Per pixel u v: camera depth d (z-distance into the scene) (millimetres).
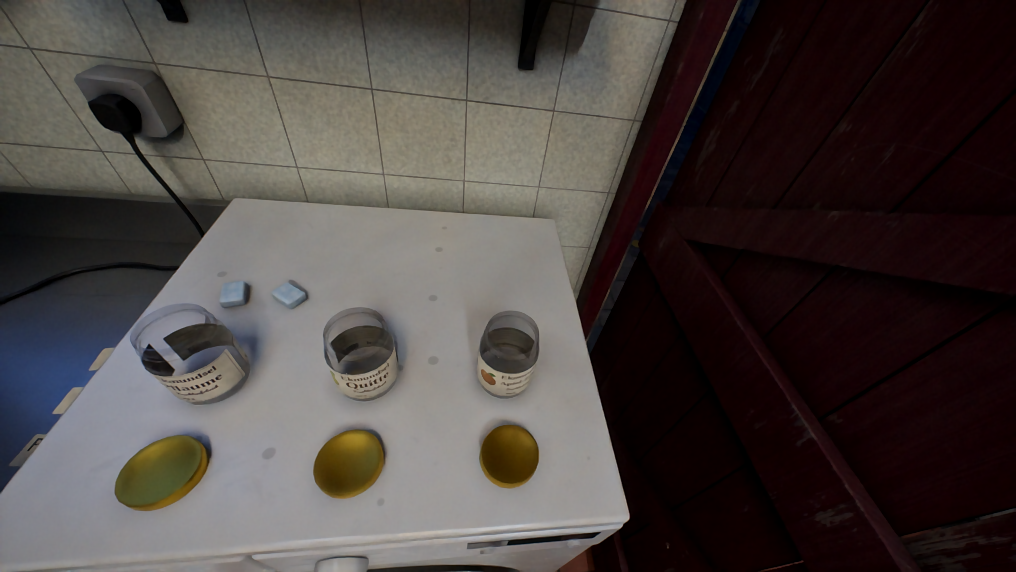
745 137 528
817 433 407
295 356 472
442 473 403
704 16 514
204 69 552
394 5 519
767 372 464
